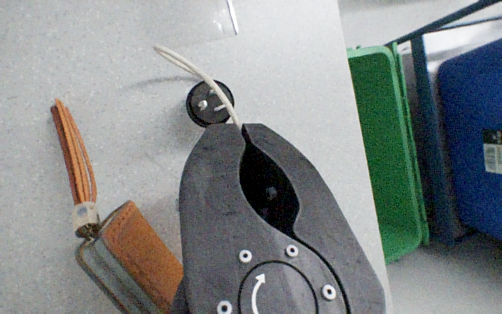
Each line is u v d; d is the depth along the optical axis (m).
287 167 0.116
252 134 0.139
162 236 0.226
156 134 0.220
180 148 0.226
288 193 0.112
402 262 0.809
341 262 0.086
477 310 0.598
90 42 0.202
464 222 0.749
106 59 0.206
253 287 0.076
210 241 0.084
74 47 0.200
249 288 0.075
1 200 0.193
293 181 0.109
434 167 0.735
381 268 0.296
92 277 0.139
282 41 0.246
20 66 0.191
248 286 0.076
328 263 0.085
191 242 0.082
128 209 0.196
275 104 0.248
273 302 0.073
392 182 0.756
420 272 0.750
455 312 0.605
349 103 0.271
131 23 0.209
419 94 0.720
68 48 0.199
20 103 0.192
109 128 0.210
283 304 0.074
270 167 0.124
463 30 0.726
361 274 0.084
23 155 0.195
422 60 0.686
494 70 0.575
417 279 0.727
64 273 0.207
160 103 0.219
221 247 0.083
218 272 0.077
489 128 0.614
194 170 0.107
